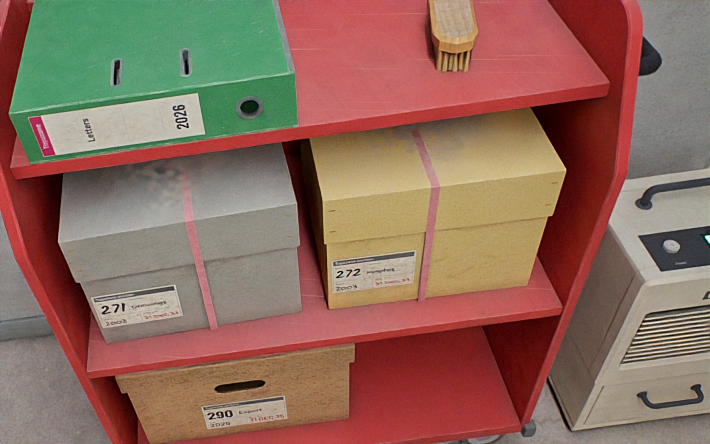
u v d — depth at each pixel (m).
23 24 0.970
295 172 1.291
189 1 0.900
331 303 1.063
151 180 0.960
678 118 1.412
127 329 1.054
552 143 0.994
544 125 1.012
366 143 0.964
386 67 0.884
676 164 1.507
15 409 1.599
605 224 0.899
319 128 0.828
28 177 0.844
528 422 1.281
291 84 0.780
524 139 0.935
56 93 0.792
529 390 1.218
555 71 0.842
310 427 1.328
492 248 0.996
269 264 0.987
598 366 1.245
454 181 0.896
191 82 0.778
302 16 0.987
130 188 0.953
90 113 0.784
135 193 0.946
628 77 0.787
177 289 1.001
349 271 1.009
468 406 1.323
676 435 1.396
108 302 1.002
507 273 1.040
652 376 1.260
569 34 0.890
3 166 0.810
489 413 1.309
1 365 1.685
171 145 0.827
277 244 0.953
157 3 0.905
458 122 0.968
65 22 0.898
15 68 0.906
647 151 1.471
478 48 0.890
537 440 1.419
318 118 0.830
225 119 0.807
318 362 1.168
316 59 0.912
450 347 1.413
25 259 0.852
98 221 0.917
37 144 0.809
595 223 0.901
